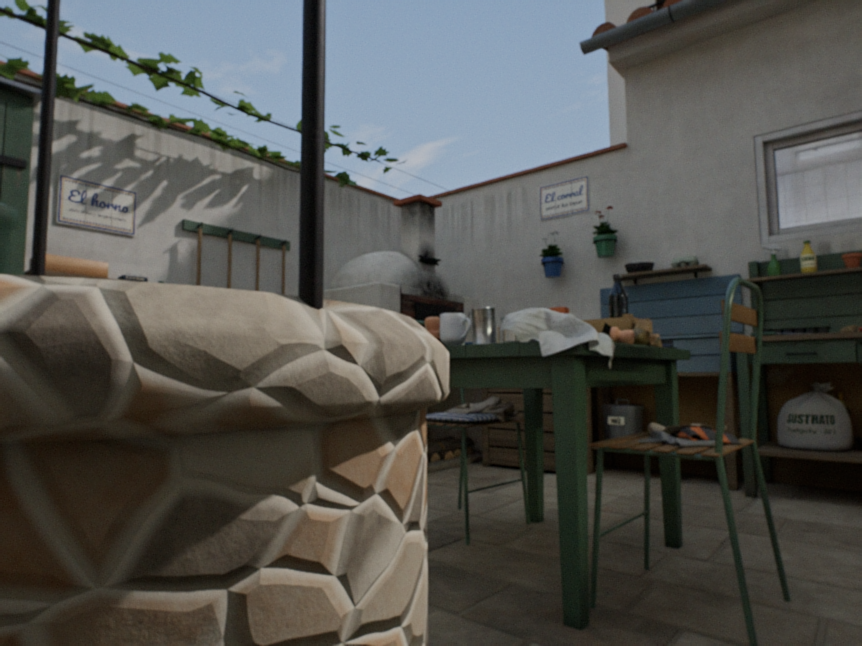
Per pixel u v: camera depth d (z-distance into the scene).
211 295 0.426
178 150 3.660
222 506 0.414
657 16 3.539
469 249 4.898
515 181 4.637
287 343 0.426
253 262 4.042
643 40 3.854
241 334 0.405
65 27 2.582
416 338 0.581
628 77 4.072
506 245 4.654
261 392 0.409
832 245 3.220
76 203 3.167
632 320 2.080
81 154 3.214
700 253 3.678
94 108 3.281
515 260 4.589
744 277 3.503
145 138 3.500
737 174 3.567
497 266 4.699
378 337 0.509
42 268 0.996
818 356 2.783
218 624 0.406
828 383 2.961
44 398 0.340
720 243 3.604
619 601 1.619
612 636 1.399
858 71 3.199
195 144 3.755
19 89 2.490
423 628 0.646
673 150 3.835
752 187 3.505
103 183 3.294
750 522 2.444
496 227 4.730
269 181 4.196
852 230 3.169
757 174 3.496
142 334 0.367
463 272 4.925
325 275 4.554
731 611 1.539
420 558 0.639
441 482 3.405
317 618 0.463
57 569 0.359
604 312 4.050
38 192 1.001
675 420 2.130
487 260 4.768
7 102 2.466
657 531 2.319
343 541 0.492
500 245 4.692
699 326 3.633
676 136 3.828
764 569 1.866
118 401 0.356
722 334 1.392
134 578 0.378
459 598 1.643
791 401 3.050
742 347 1.538
